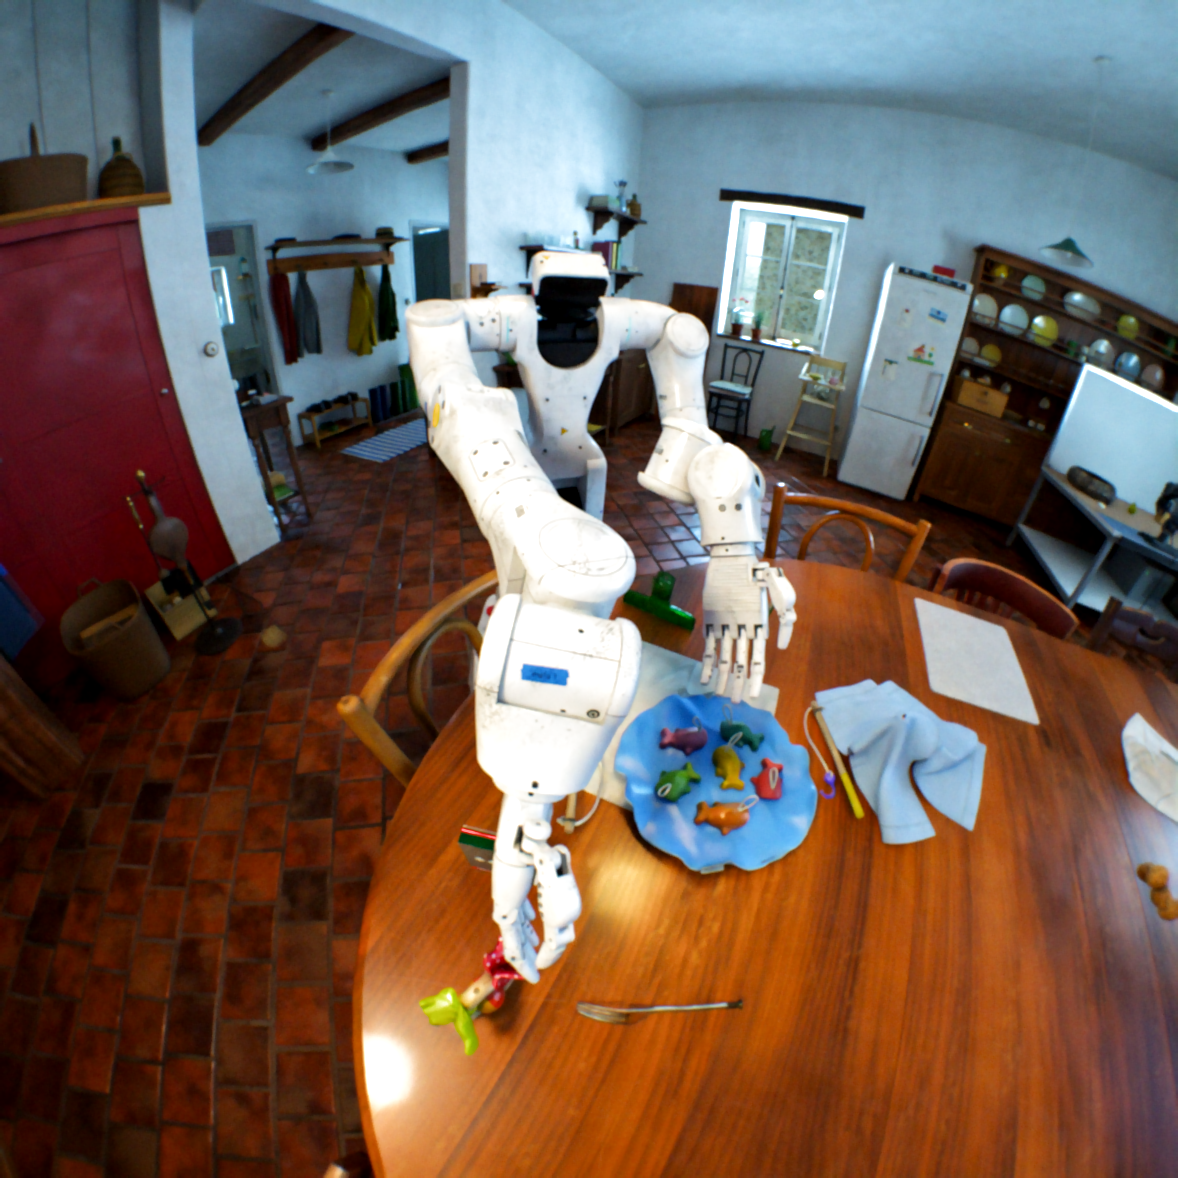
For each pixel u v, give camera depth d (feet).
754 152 9.097
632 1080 0.848
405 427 12.795
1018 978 0.910
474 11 4.225
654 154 10.230
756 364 12.537
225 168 6.333
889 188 8.073
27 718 2.574
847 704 2.063
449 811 1.576
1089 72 2.715
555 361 2.460
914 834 1.471
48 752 2.799
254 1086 1.550
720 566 1.679
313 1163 1.236
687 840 1.499
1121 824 1.301
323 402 11.355
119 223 3.083
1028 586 3.024
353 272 10.961
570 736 0.852
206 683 4.592
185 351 4.694
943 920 1.172
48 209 2.155
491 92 5.508
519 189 7.305
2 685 2.311
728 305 12.792
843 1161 0.575
